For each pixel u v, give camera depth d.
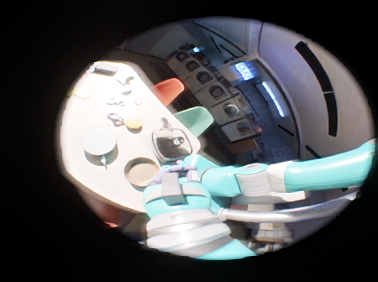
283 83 1.667
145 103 0.341
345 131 0.493
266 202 0.201
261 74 2.387
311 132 1.734
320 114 1.046
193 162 0.254
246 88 5.444
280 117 4.120
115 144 0.166
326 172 0.056
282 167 0.134
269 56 1.003
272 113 5.271
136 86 0.289
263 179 0.150
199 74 1.525
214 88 1.713
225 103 1.908
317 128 1.367
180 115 0.802
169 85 0.621
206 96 1.899
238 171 0.204
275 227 0.790
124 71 0.190
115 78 0.156
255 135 2.354
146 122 0.327
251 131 2.112
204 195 0.059
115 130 0.186
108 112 0.158
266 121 6.611
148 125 0.332
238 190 0.182
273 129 6.806
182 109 1.711
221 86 1.662
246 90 5.551
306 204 1.074
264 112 6.217
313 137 1.699
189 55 1.170
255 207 1.704
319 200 0.866
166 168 0.103
